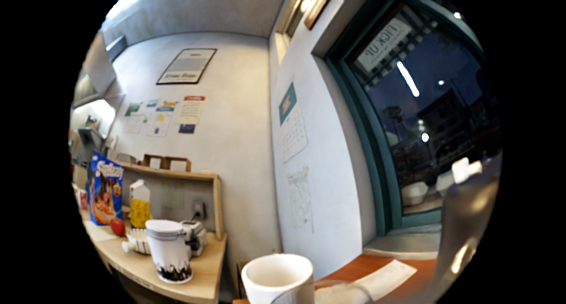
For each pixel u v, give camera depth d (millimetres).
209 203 621
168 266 90
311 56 467
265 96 1124
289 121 658
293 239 524
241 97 1018
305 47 517
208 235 477
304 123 514
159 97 688
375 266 117
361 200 250
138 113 544
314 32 433
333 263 257
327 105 378
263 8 1170
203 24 1140
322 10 346
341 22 320
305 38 516
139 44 640
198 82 906
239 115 943
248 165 821
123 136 416
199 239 298
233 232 602
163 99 703
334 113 348
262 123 994
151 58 730
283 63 832
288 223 595
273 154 910
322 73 420
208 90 917
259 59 1353
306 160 484
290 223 573
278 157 801
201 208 556
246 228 644
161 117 654
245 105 1001
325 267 281
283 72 815
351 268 143
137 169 372
